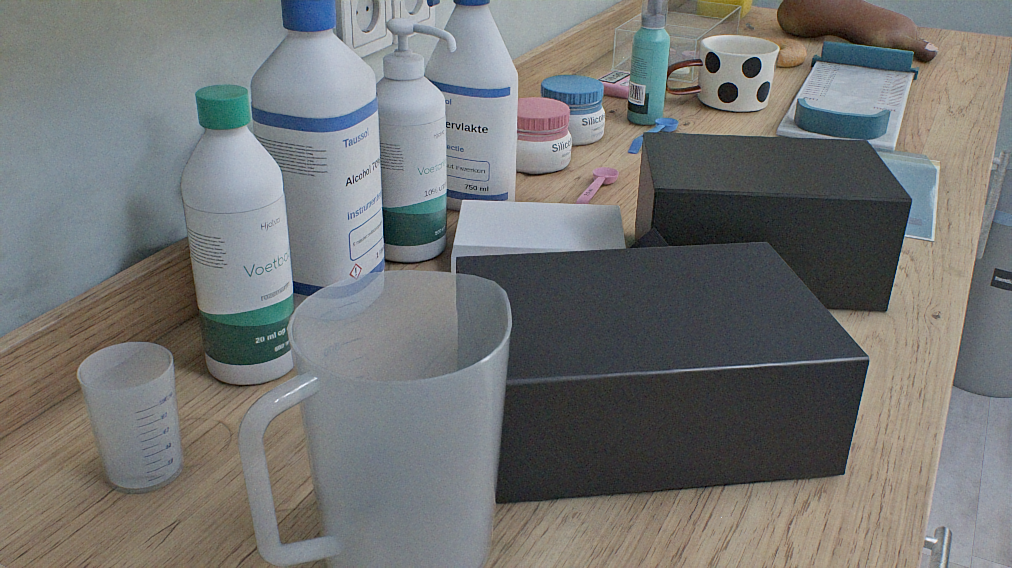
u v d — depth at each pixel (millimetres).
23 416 661
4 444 646
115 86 705
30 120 648
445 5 1097
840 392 600
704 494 615
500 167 951
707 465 611
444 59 921
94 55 682
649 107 1209
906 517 600
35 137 654
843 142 885
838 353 595
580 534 582
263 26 833
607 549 571
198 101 631
